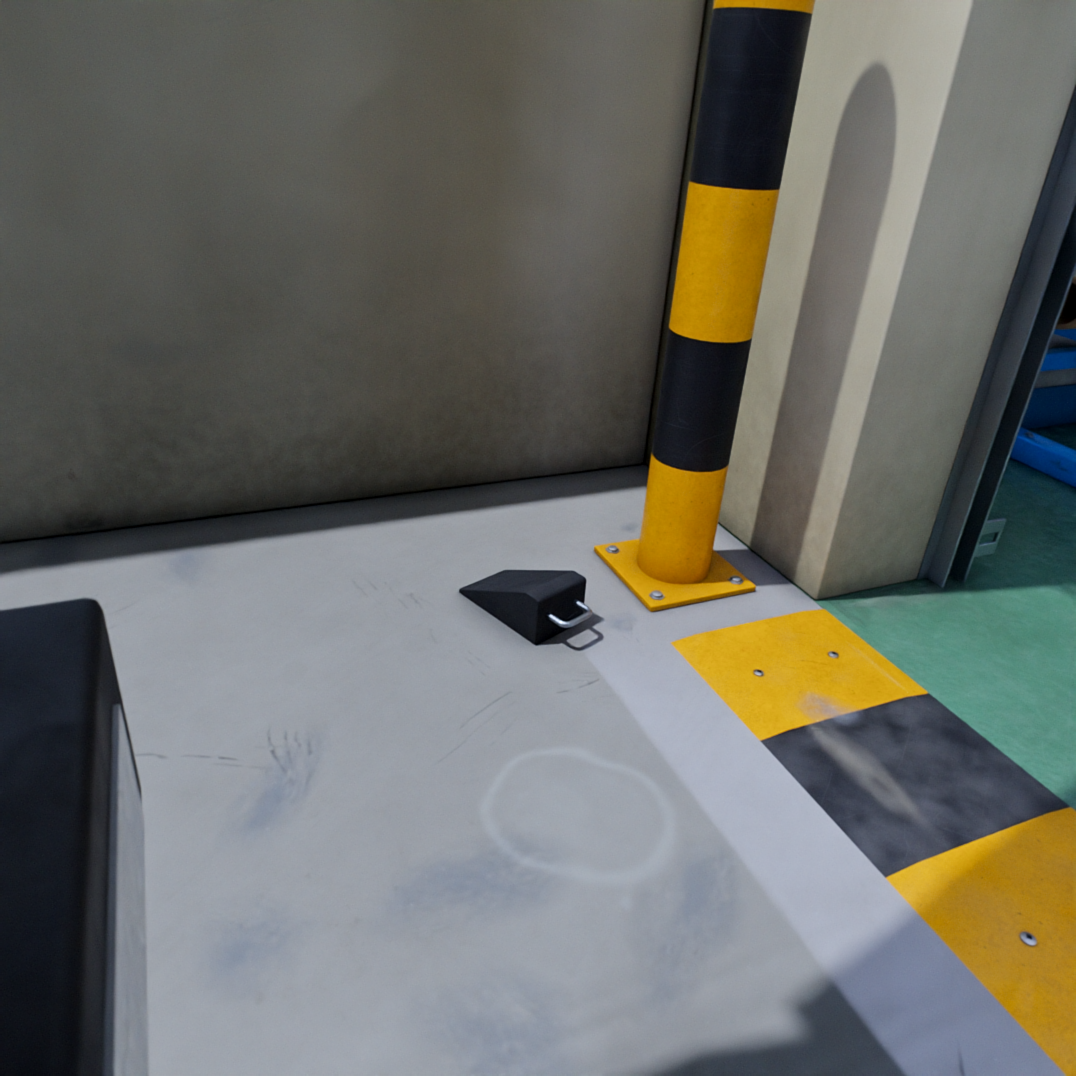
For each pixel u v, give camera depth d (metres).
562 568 1.262
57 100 1.012
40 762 0.209
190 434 1.254
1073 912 0.769
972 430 1.191
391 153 1.188
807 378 1.178
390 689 0.991
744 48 0.912
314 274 1.221
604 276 1.408
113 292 1.129
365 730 0.927
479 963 0.692
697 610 1.184
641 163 1.343
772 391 1.251
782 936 0.733
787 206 1.170
